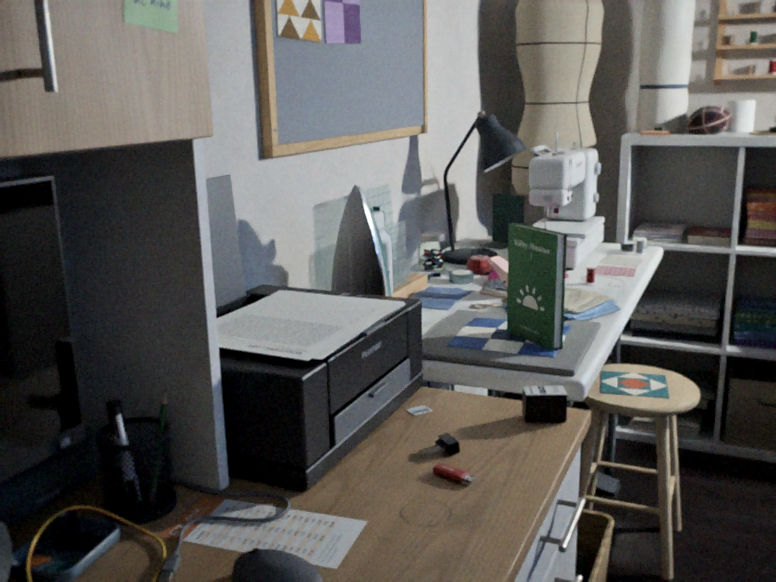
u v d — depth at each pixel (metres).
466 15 2.480
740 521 2.263
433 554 0.832
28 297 0.796
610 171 2.913
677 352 2.944
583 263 2.167
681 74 2.579
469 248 2.291
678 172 2.796
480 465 1.025
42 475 0.925
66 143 0.685
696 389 2.011
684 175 2.790
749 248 2.511
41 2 0.609
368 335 1.063
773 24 2.594
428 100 2.251
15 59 0.631
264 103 1.480
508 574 0.797
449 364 1.403
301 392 0.929
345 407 1.142
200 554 0.840
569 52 2.527
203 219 0.894
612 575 2.026
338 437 1.012
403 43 2.012
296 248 1.654
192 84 0.832
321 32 1.633
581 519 1.947
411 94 2.086
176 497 0.944
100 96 0.716
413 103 2.104
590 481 2.272
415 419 1.171
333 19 1.668
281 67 1.507
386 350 1.142
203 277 0.905
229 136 1.409
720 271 2.816
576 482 1.196
